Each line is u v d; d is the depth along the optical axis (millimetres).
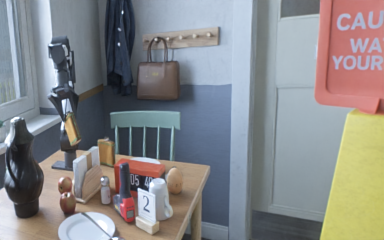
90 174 1295
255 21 1977
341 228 805
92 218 1130
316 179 1996
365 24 754
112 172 1491
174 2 2176
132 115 1917
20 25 2004
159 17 2251
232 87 2067
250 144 2126
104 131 2670
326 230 831
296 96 1971
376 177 742
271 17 1954
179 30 2193
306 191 2038
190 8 2128
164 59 2186
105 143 1543
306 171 2017
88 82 2415
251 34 1954
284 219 2127
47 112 2154
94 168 1319
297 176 2049
